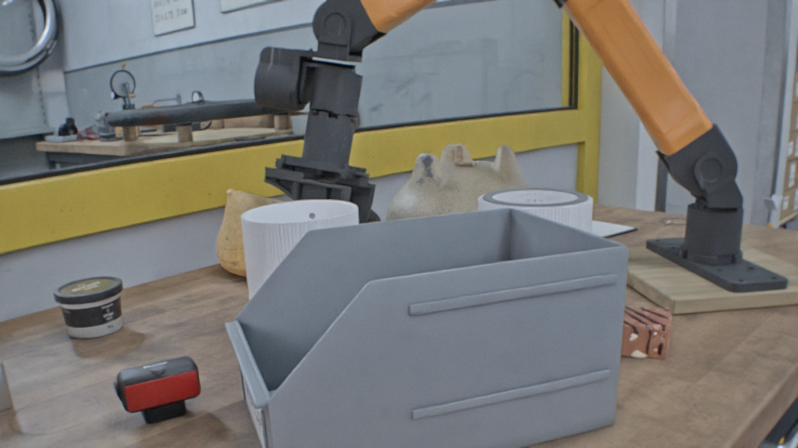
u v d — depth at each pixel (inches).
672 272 28.55
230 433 18.71
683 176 27.06
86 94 165.12
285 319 20.27
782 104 97.13
